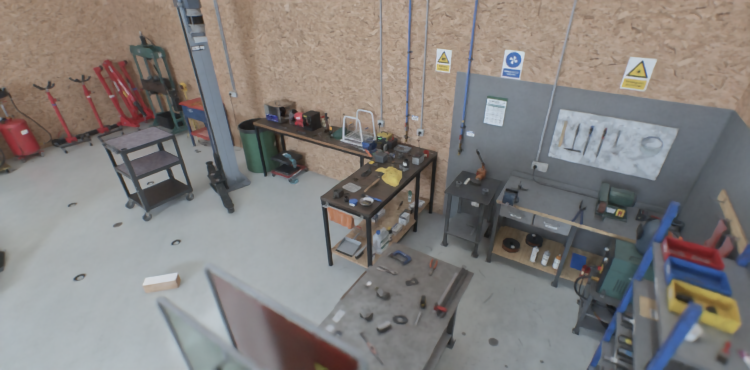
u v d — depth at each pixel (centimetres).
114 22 722.0
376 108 475.3
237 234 458.1
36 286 380.1
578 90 340.6
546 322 344.4
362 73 461.9
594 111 341.5
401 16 400.0
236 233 459.8
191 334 146.0
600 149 351.9
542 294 374.6
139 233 458.3
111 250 430.0
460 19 368.3
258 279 391.2
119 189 550.9
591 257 399.0
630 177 350.8
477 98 396.9
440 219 488.6
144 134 475.9
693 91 296.4
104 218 485.8
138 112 785.0
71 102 696.5
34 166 614.7
